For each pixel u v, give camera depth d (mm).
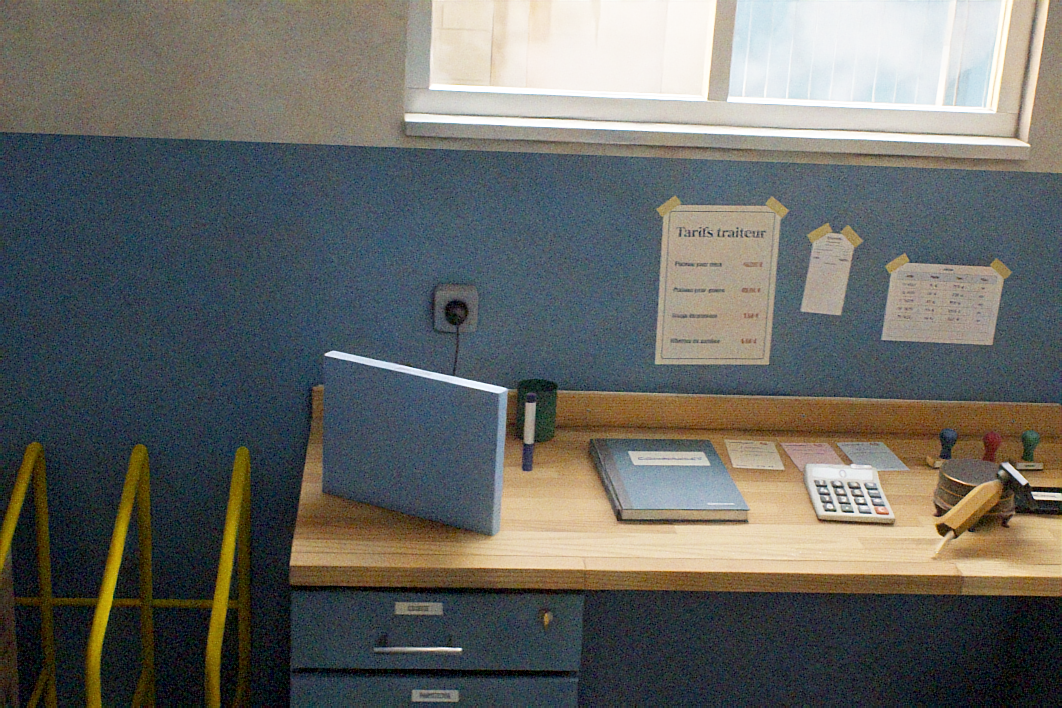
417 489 2454
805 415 2909
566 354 2855
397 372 2412
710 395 2896
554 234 2781
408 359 2835
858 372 2908
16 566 2908
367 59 2659
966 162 2795
